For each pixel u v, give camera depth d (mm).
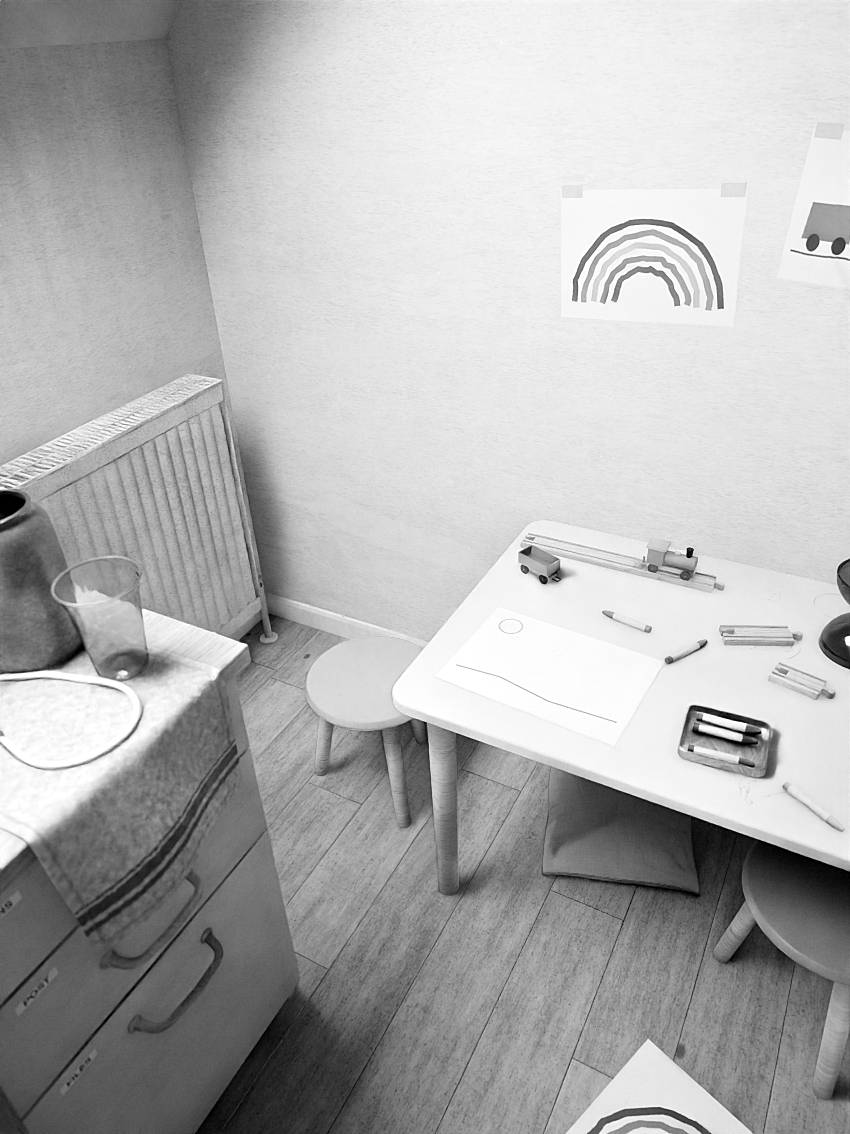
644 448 1552
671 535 1616
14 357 1475
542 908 1528
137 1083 1040
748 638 1351
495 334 1582
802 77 1163
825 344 1318
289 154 1600
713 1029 1337
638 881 1530
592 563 1562
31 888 812
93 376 1633
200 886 1004
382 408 1795
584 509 1680
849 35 1116
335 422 1878
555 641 1377
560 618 1429
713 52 1198
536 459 1675
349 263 1656
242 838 1125
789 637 1347
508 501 1759
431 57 1387
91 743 881
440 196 1498
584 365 1527
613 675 1302
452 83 1391
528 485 1715
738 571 1526
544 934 1485
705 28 1188
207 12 1536
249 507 2156
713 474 1513
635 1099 1255
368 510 1963
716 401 1445
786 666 1290
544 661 1336
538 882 1573
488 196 1457
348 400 1829
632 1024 1348
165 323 1765
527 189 1419
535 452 1668
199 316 1847
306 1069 1310
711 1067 1289
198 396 1722
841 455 1390
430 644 1384
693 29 1196
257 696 2036
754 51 1174
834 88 1152
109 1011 960
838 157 1188
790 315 1321
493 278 1528
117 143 1561
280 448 2000
